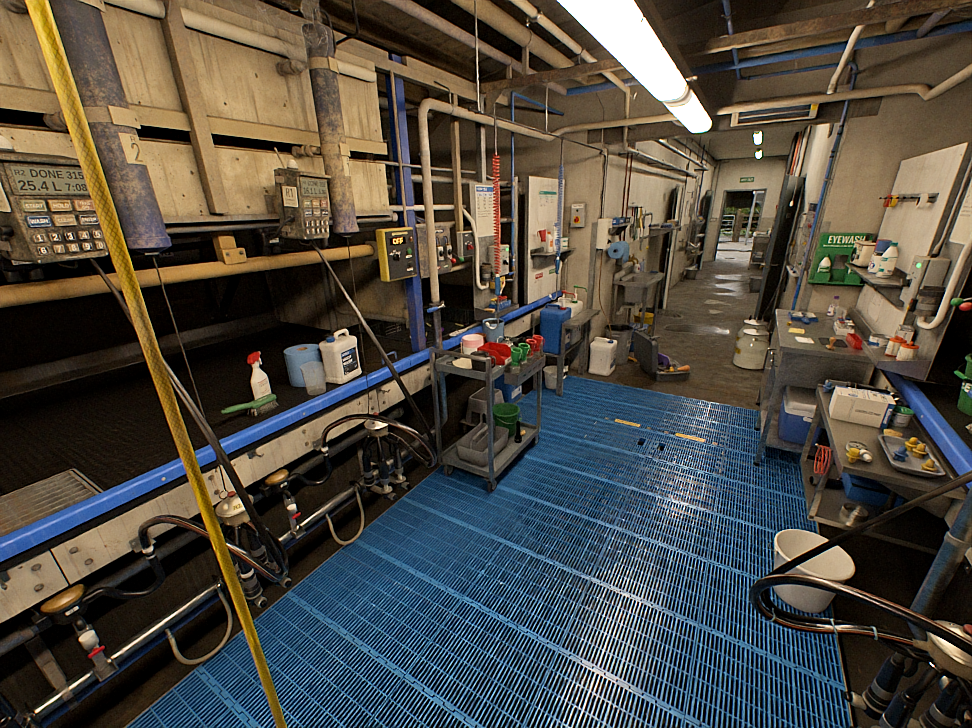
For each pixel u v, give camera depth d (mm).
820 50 2536
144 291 2790
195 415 1294
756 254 11550
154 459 1655
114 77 1100
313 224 1645
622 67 2310
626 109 3419
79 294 1316
